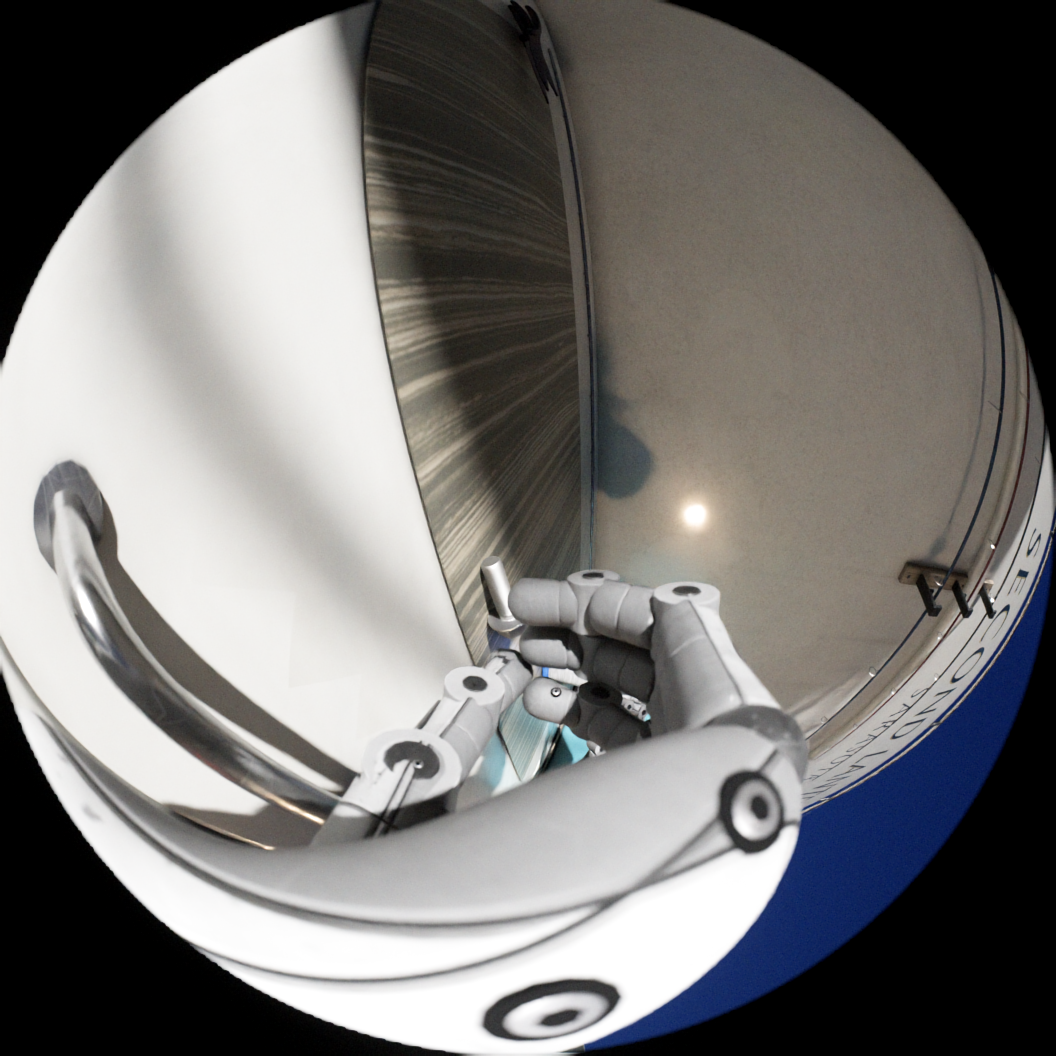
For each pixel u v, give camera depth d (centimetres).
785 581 48.7
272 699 8.1
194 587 5.9
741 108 11.5
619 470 51.2
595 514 55.4
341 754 10.8
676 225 28.6
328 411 9.3
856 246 17.3
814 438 35.5
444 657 17.9
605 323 39.9
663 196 26.7
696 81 10.7
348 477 10.6
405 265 10.1
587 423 41.5
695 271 31.4
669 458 47.0
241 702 7.0
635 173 25.9
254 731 7.2
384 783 5.4
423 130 7.6
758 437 39.5
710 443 43.2
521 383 21.2
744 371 35.8
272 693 8.1
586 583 9.4
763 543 47.3
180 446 5.2
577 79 16.8
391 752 6.2
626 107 18.8
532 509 26.4
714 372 37.7
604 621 8.7
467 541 18.0
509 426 20.6
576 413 34.7
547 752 55.7
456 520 16.7
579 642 10.5
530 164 16.2
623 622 8.2
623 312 38.2
